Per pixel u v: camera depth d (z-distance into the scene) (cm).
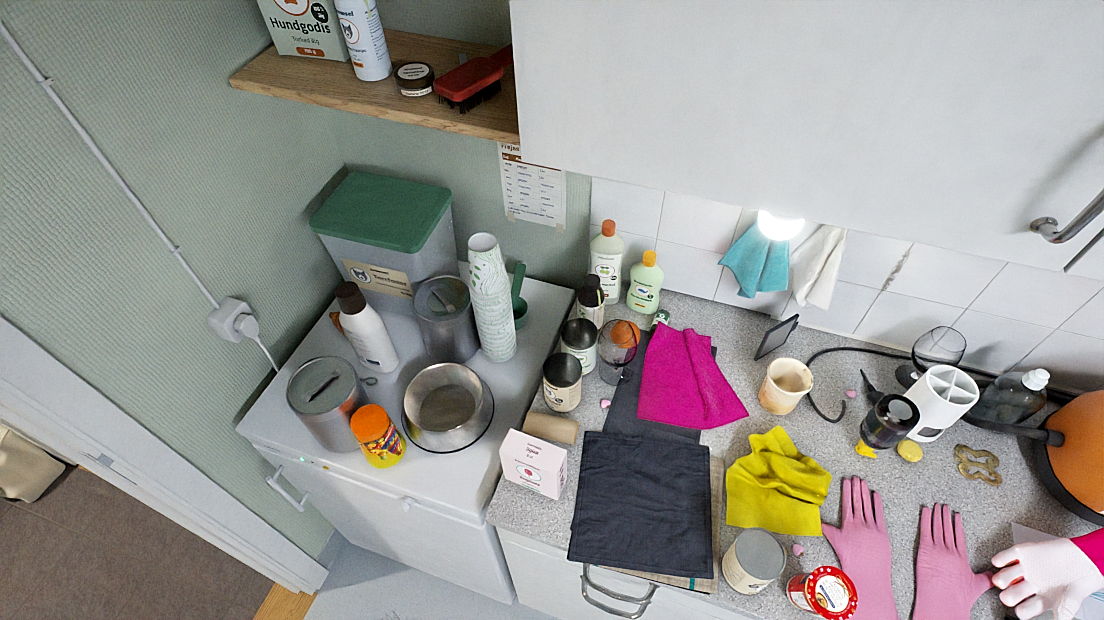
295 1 88.3
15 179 72.5
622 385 113.6
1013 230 55.4
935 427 100.9
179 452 108.9
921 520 95.6
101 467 98.5
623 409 110.2
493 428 113.5
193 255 100.9
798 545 93.1
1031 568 87.8
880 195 57.4
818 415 109.0
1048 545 87.7
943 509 96.9
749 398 111.6
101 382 90.3
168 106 89.6
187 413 108.5
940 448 104.4
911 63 47.5
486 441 111.7
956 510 97.1
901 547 93.4
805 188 59.6
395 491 109.4
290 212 121.7
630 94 58.2
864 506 96.8
